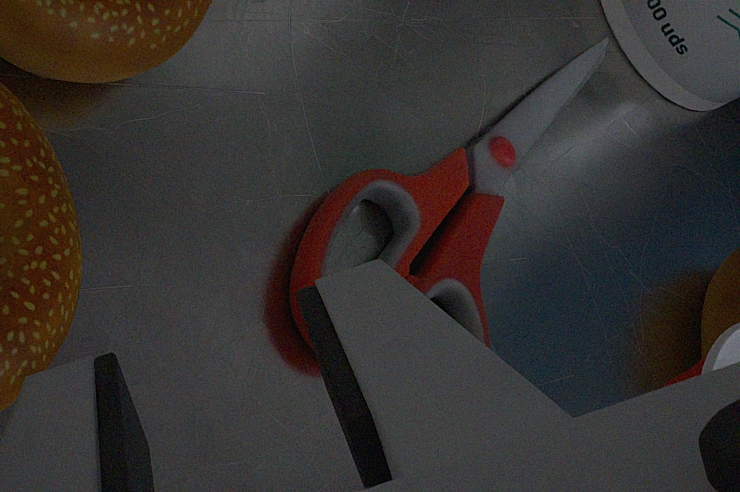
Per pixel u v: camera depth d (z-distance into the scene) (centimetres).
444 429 13.2
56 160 47.7
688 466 7.4
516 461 7.9
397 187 58.9
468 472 7.9
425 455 12.9
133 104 54.3
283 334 54.9
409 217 59.0
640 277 67.5
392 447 13.2
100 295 51.0
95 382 16.5
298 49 59.9
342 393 14.6
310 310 16.5
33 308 45.2
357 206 59.0
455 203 61.4
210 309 53.4
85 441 15.1
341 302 16.4
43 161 47.1
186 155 55.0
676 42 70.6
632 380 65.1
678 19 70.1
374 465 14.2
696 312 69.0
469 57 65.6
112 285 51.4
